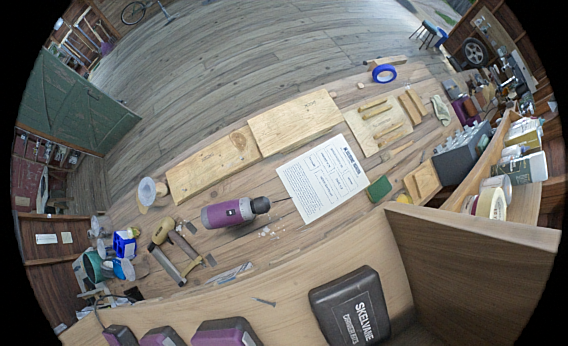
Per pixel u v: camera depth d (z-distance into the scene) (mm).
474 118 579
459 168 474
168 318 166
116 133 1401
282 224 588
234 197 598
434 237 111
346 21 1812
